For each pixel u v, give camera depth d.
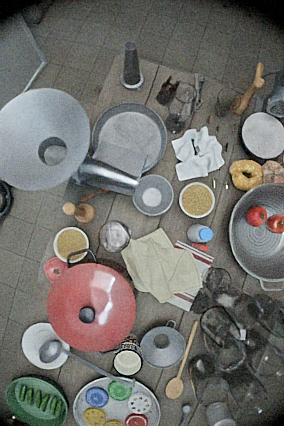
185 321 0.696
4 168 0.423
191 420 0.682
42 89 0.417
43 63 1.525
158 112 0.721
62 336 0.529
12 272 1.493
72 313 0.518
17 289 1.489
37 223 1.506
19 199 1.512
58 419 0.667
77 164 0.416
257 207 0.646
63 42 1.559
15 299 1.486
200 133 0.676
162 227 0.707
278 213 0.683
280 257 0.663
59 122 0.466
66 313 0.520
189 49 1.557
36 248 1.500
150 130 0.718
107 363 0.690
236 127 0.720
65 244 0.668
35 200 1.512
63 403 0.670
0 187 1.452
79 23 1.566
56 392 0.685
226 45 1.560
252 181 0.671
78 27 1.564
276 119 0.669
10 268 1.494
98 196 0.710
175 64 1.551
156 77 0.726
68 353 0.664
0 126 0.424
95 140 0.697
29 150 0.478
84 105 1.538
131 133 0.717
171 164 0.714
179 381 0.680
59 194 1.514
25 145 0.471
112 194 0.711
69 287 0.526
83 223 0.707
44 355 0.658
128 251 0.687
